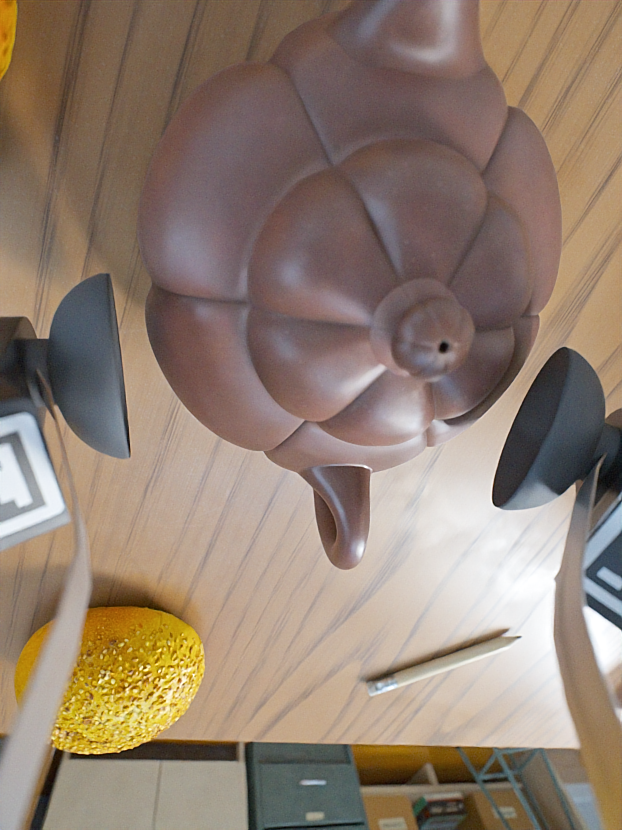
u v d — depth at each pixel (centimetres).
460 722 28.2
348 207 6.3
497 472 10.8
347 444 9.8
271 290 6.8
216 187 7.1
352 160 6.6
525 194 7.9
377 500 17.0
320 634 20.5
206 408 9.4
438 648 23.2
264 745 167.0
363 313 6.7
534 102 11.2
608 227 13.3
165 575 16.8
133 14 8.9
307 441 9.7
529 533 19.9
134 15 8.9
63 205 10.3
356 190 6.4
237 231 7.3
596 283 14.2
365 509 10.4
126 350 12.3
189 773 147.8
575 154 12.0
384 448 10.1
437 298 6.1
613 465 8.2
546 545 20.6
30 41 8.8
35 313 11.4
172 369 9.1
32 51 8.9
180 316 8.2
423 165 6.2
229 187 7.0
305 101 6.8
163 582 16.9
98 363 6.9
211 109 7.0
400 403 7.6
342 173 6.6
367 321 6.8
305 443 9.7
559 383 9.9
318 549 17.7
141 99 9.6
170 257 7.7
